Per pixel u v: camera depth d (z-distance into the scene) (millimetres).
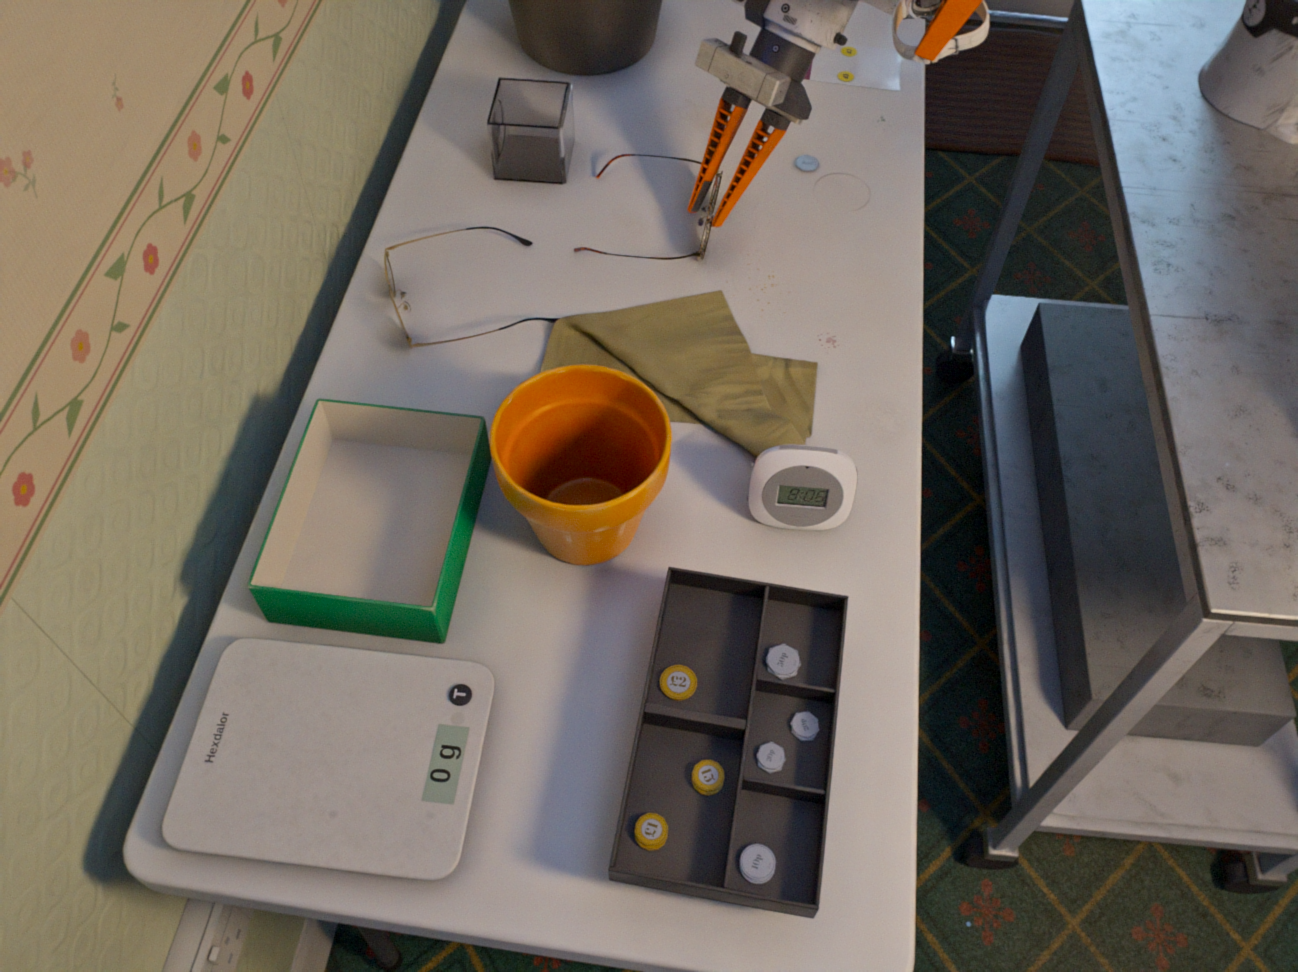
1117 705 1100
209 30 881
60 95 707
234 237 970
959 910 1517
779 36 1065
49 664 775
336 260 1213
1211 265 1145
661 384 1059
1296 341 1088
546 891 808
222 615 929
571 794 848
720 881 778
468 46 1367
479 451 966
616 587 948
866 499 1002
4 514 706
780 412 1053
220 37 900
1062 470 1537
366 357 1087
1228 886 1511
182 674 976
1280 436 1023
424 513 984
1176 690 1356
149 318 848
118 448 829
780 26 1060
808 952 786
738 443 1026
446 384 1069
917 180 1240
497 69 1342
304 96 1075
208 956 1017
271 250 1047
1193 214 1187
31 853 781
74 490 779
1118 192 1219
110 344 800
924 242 2239
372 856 802
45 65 689
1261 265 1146
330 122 1147
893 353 1098
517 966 1471
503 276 1150
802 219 1203
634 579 953
